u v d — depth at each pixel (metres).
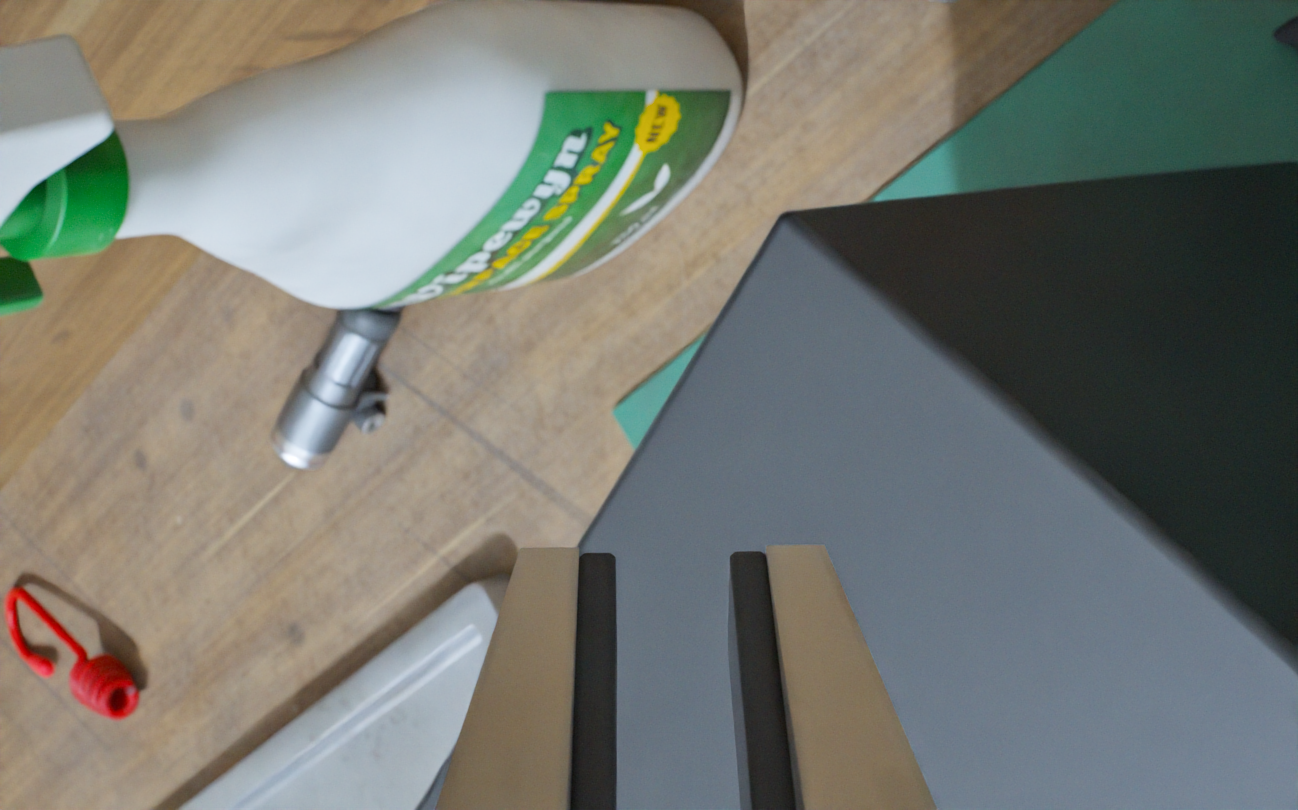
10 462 0.796
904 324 0.235
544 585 0.095
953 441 0.233
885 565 0.242
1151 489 0.228
